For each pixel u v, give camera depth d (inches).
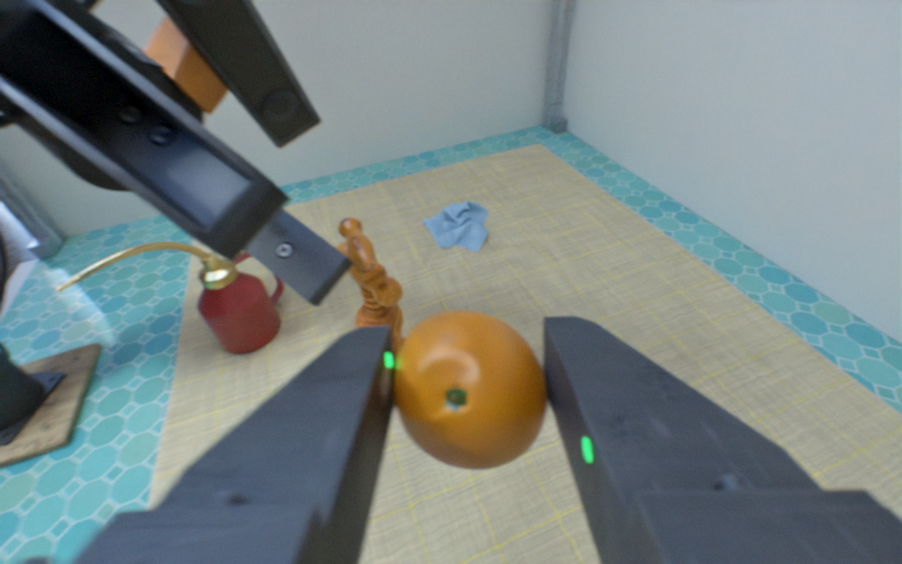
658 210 27.12
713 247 24.02
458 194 30.31
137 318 23.03
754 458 2.99
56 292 25.24
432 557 13.56
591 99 32.78
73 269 26.87
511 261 24.30
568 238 25.53
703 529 2.25
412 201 30.04
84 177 6.44
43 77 4.61
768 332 19.24
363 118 32.30
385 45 29.71
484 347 4.58
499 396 4.36
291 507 2.58
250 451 3.43
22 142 25.70
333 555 2.86
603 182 30.19
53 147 5.93
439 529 14.15
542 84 36.03
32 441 17.35
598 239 25.25
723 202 24.48
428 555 13.61
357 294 23.14
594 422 3.43
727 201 24.21
